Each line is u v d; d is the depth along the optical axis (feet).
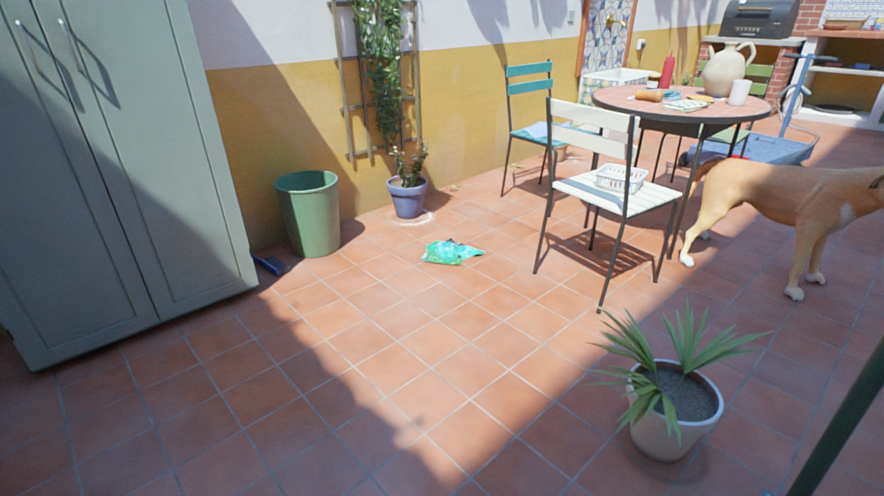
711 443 4.424
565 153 11.921
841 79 16.329
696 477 4.111
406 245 7.984
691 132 6.604
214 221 5.820
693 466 4.207
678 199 9.791
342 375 5.231
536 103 11.730
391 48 8.234
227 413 4.753
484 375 5.228
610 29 12.708
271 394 4.981
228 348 5.638
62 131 4.484
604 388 5.051
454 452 4.341
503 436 4.499
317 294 6.665
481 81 10.090
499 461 4.256
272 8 6.640
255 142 7.168
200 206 5.635
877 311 6.283
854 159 12.201
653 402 3.660
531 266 7.352
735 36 16.422
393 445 4.410
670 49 15.813
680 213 7.121
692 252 7.749
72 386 5.087
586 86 12.520
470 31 9.358
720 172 6.846
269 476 4.126
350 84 7.933
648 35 14.420
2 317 4.686
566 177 11.003
